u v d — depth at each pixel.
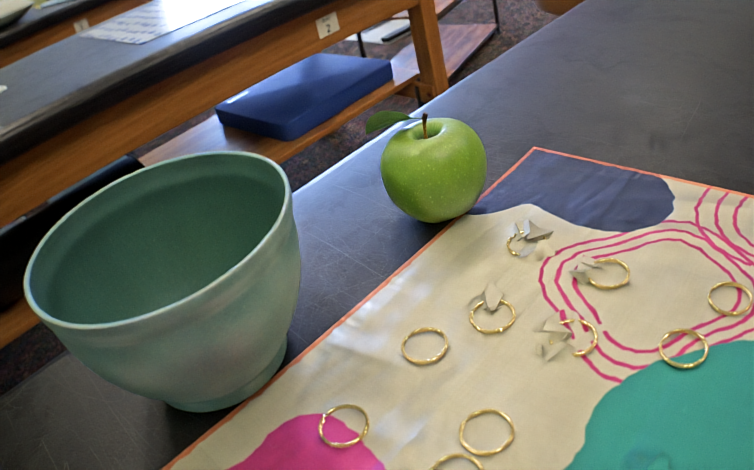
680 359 0.288
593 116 0.549
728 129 0.485
